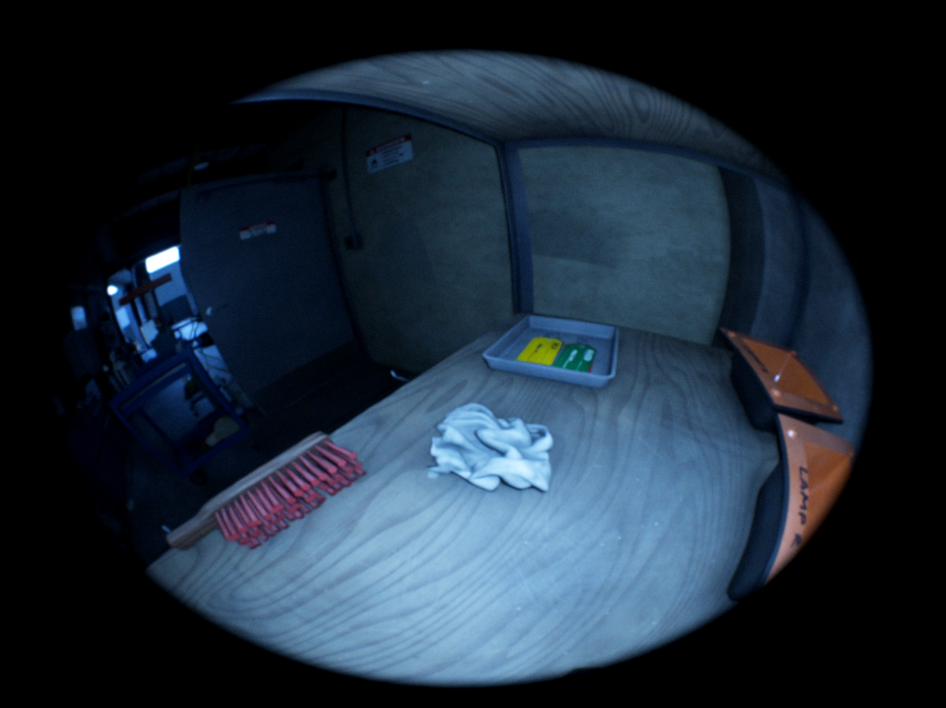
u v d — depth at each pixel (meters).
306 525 0.193
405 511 0.220
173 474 0.913
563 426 0.316
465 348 0.541
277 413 1.610
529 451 0.252
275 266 1.280
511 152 0.406
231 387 1.641
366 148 0.866
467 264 1.184
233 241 0.951
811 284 0.152
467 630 0.080
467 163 0.782
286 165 1.170
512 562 0.157
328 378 1.940
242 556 0.128
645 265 0.762
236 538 0.128
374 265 1.492
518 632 0.072
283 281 1.376
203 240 0.776
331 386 1.898
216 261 0.924
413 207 1.085
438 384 0.429
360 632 0.067
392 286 1.532
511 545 0.175
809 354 0.208
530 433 0.305
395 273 1.451
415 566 0.157
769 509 0.074
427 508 0.224
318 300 1.661
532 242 0.952
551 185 0.719
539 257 0.985
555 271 0.991
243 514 0.156
